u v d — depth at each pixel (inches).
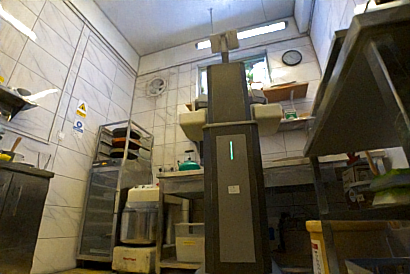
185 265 59.77
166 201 82.58
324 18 83.37
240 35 99.52
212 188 35.35
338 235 40.68
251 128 38.30
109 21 119.08
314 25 98.09
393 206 14.40
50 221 72.98
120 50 126.94
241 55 120.80
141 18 119.42
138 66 145.59
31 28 74.07
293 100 99.65
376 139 35.17
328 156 56.79
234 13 117.44
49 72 79.92
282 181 59.60
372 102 23.52
